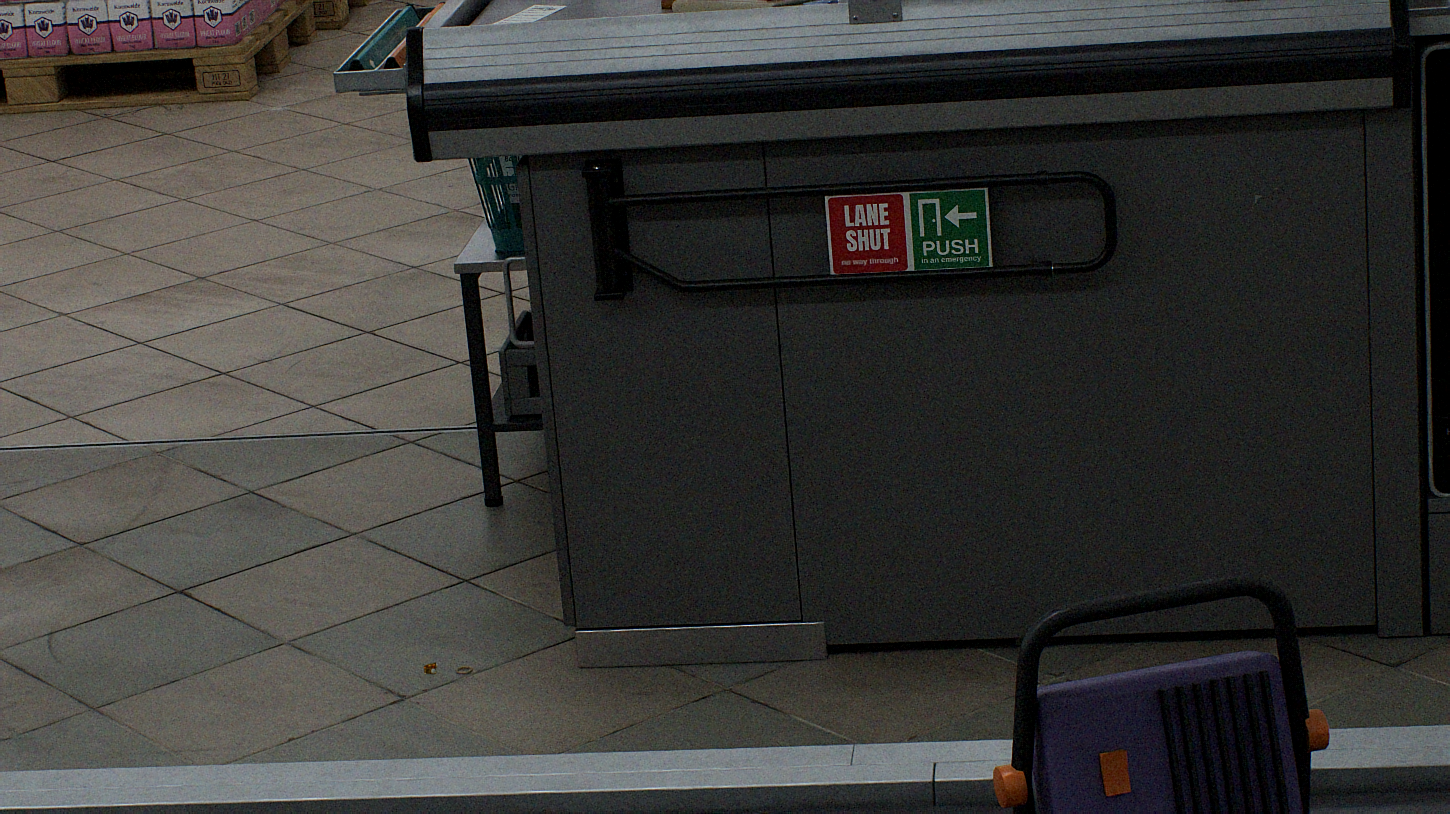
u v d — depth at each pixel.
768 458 4.760
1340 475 4.676
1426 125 4.723
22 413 6.341
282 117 8.650
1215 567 4.739
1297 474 4.683
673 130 4.572
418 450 5.928
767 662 4.855
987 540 4.763
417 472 5.812
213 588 5.342
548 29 4.577
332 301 6.915
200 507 5.732
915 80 4.502
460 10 4.928
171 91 8.972
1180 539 4.731
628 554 4.829
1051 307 4.645
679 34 4.552
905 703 4.670
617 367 4.741
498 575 5.291
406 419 6.106
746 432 4.751
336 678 4.934
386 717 4.776
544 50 4.575
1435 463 4.657
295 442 6.031
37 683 5.014
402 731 4.723
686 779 2.359
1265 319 4.617
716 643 4.854
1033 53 4.482
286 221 7.594
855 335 4.688
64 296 7.131
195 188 7.975
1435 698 4.534
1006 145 4.579
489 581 5.269
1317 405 4.648
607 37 4.565
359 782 2.402
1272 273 4.595
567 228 4.684
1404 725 4.459
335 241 7.384
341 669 4.972
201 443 6.071
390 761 2.433
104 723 4.842
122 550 5.552
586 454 4.788
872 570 4.796
